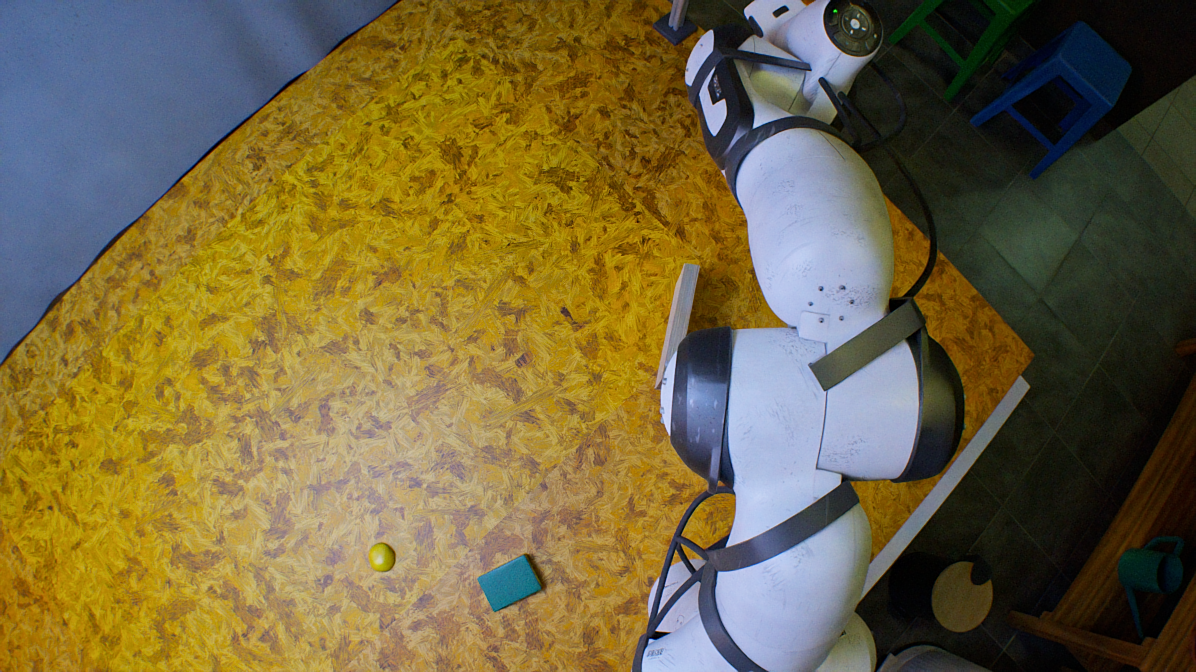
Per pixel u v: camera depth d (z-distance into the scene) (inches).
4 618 33.62
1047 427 77.96
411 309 39.02
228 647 34.65
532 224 40.43
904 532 38.56
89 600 34.37
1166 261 84.10
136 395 36.94
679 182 41.63
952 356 40.69
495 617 36.21
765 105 20.41
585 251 40.31
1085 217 84.17
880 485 38.89
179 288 38.35
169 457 36.43
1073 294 81.71
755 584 16.30
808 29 24.06
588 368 39.02
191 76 34.34
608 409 38.66
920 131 84.49
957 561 64.44
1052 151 78.73
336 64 41.89
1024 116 86.52
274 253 39.13
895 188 82.53
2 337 35.52
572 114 42.08
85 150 31.64
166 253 38.80
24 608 33.90
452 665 35.54
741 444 16.42
